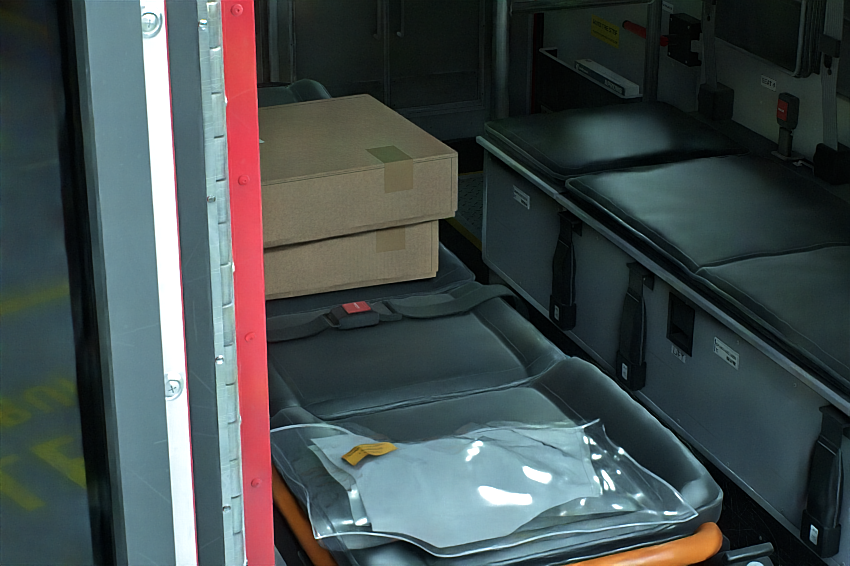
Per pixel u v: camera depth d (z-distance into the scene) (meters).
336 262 2.727
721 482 2.864
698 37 3.785
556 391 2.413
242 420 1.012
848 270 2.760
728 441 2.791
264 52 4.622
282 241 2.637
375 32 4.709
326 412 2.405
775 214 2.993
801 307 2.623
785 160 3.428
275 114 2.897
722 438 2.808
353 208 2.664
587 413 2.334
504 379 2.503
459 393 2.469
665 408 2.983
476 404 2.392
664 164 3.265
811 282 2.701
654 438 2.214
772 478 2.677
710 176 3.182
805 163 3.378
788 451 2.621
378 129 2.821
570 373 2.414
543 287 3.401
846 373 2.437
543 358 2.526
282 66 4.641
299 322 2.650
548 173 3.272
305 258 2.705
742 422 2.740
